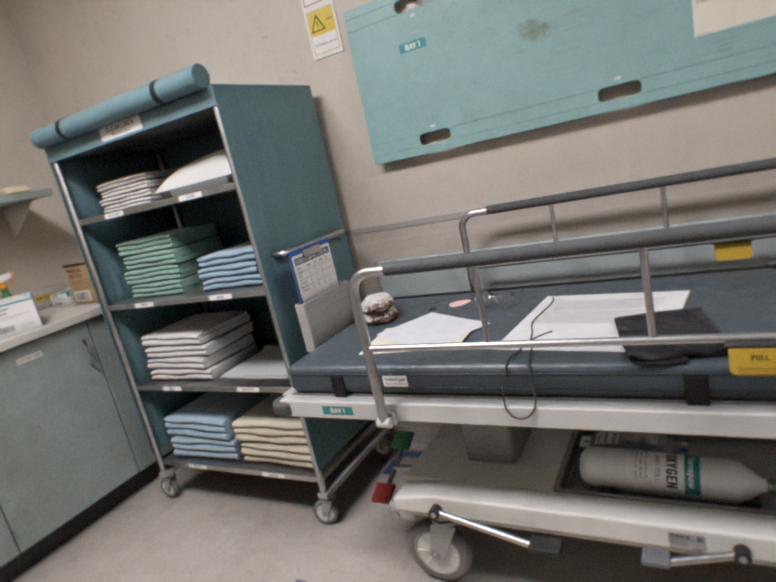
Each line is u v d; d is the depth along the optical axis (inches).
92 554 87.87
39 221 114.14
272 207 73.69
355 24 77.72
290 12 83.27
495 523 57.90
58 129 78.39
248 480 99.24
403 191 83.54
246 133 70.53
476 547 70.13
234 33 88.99
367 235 88.79
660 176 67.02
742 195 63.70
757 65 58.34
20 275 110.23
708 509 49.37
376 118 80.31
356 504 84.79
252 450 87.29
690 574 59.24
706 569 59.41
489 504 56.88
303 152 80.40
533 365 48.67
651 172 67.33
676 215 67.42
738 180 63.44
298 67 85.46
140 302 86.39
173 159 100.62
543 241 75.08
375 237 88.20
